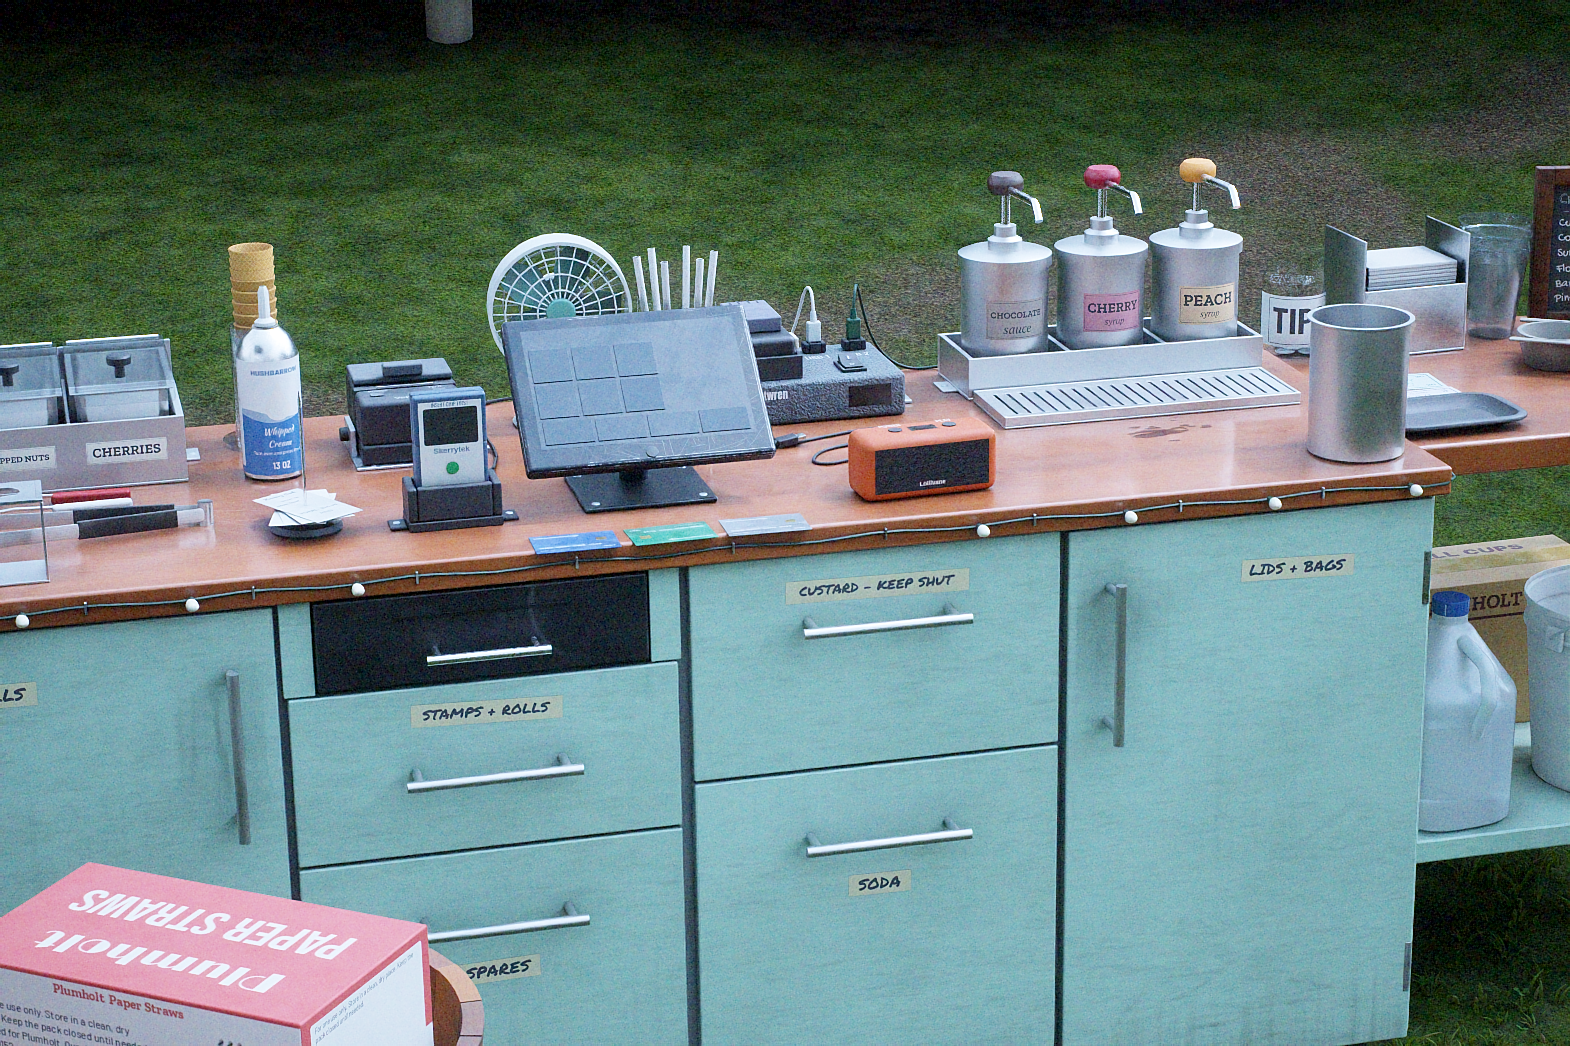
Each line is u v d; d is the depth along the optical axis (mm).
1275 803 3432
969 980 3402
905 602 3252
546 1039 3298
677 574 3183
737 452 3245
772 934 3327
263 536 3184
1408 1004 3578
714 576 3191
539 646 3130
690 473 3350
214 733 3109
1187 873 3431
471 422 3180
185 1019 1619
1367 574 3377
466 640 3143
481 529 3195
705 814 3266
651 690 3211
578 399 3247
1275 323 3929
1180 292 3676
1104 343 3660
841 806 3303
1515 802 3855
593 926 3273
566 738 3203
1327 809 3451
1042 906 3398
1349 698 3417
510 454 3449
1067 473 3350
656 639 3198
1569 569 3983
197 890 1746
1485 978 3889
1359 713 3425
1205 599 3337
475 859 3218
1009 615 3286
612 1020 3310
